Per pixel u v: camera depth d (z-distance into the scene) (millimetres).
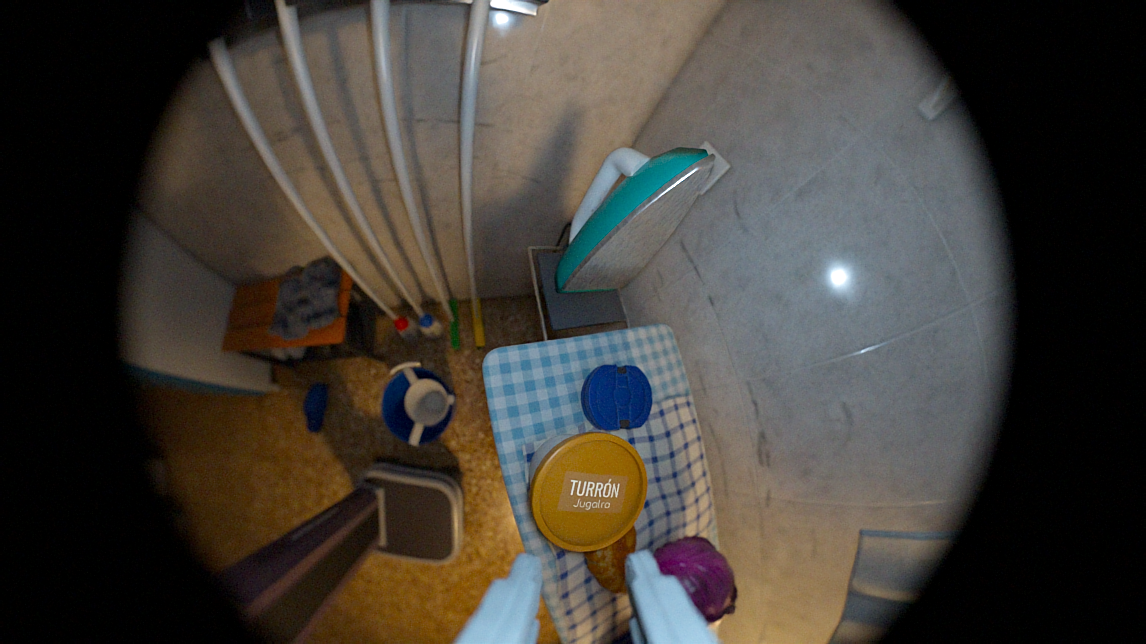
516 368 287
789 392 231
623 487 176
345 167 315
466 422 932
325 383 705
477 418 958
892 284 91
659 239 242
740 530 255
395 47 156
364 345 755
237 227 205
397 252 662
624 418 271
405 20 121
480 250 812
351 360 809
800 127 150
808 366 205
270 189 220
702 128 305
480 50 152
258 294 377
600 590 179
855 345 141
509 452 241
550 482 162
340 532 235
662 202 180
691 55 249
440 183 484
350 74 154
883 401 95
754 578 177
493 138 415
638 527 241
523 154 481
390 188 432
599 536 147
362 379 804
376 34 80
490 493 826
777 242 240
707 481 308
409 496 537
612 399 281
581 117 410
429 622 355
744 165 257
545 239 855
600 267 281
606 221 232
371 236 369
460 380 1000
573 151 503
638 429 310
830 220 157
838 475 128
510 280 1099
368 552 305
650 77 317
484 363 277
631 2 161
